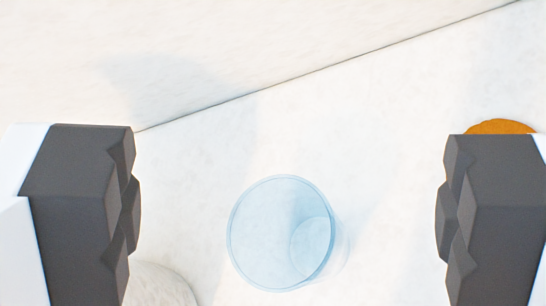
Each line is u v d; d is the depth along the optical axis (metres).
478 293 0.091
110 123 0.460
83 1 0.333
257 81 0.441
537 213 0.084
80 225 0.086
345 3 0.374
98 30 0.357
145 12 0.350
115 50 0.378
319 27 0.392
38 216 0.085
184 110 0.461
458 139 0.094
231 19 0.369
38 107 0.423
